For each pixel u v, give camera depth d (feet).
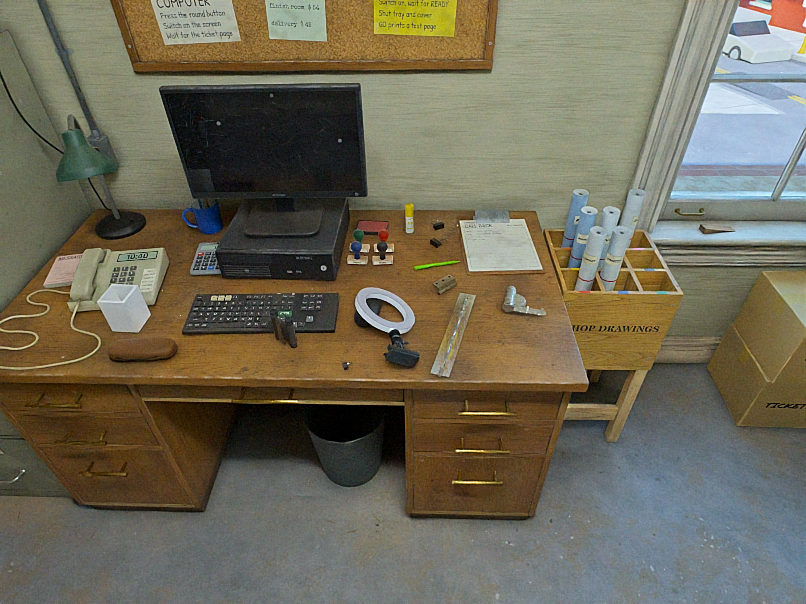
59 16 4.732
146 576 5.244
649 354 5.317
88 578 5.237
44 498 5.901
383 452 6.290
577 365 4.020
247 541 5.497
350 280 4.867
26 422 4.628
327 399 4.267
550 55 4.809
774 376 5.870
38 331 4.407
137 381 4.046
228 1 4.571
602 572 5.204
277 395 4.256
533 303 4.579
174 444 4.938
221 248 4.736
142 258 4.882
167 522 5.668
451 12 4.569
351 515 5.696
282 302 4.519
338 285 4.813
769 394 6.079
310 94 4.212
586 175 5.581
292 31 4.712
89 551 5.442
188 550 5.435
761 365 6.087
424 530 5.556
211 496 5.891
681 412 6.664
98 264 4.793
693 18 4.498
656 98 5.021
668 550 5.356
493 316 4.459
